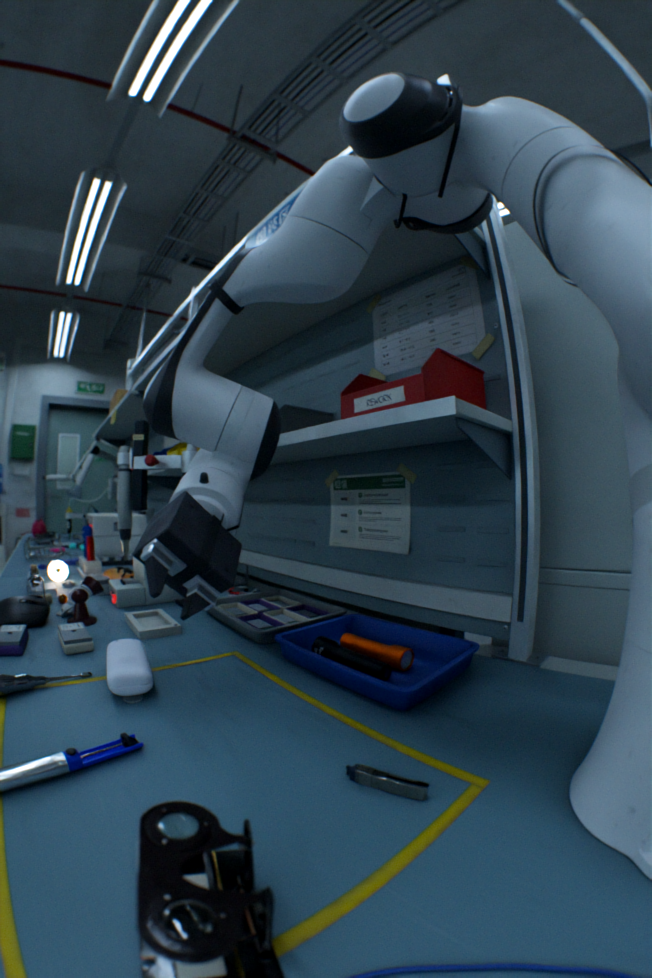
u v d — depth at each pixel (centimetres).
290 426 73.3
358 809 22.2
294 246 35.6
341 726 34.7
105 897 11.3
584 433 51.8
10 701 30.0
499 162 22.2
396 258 59.3
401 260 59.9
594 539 50.2
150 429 193.1
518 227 57.7
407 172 28.2
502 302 50.2
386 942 10.3
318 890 14.4
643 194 14.0
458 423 41.2
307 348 89.4
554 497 55.7
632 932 6.1
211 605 35.9
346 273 38.2
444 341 60.4
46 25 60.9
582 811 16.7
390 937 10.6
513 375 49.5
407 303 66.3
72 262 190.4
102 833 16.5
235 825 20.0
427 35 97.3
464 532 57.6
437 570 61.1
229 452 45.7
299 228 35.1
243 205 238.7
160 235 241.1
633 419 22.3
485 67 110.6
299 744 31.4
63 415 372.3
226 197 175.2
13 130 116.7
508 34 86.3
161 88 88.4
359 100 22.9
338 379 80.8
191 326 39.9
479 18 81.2
